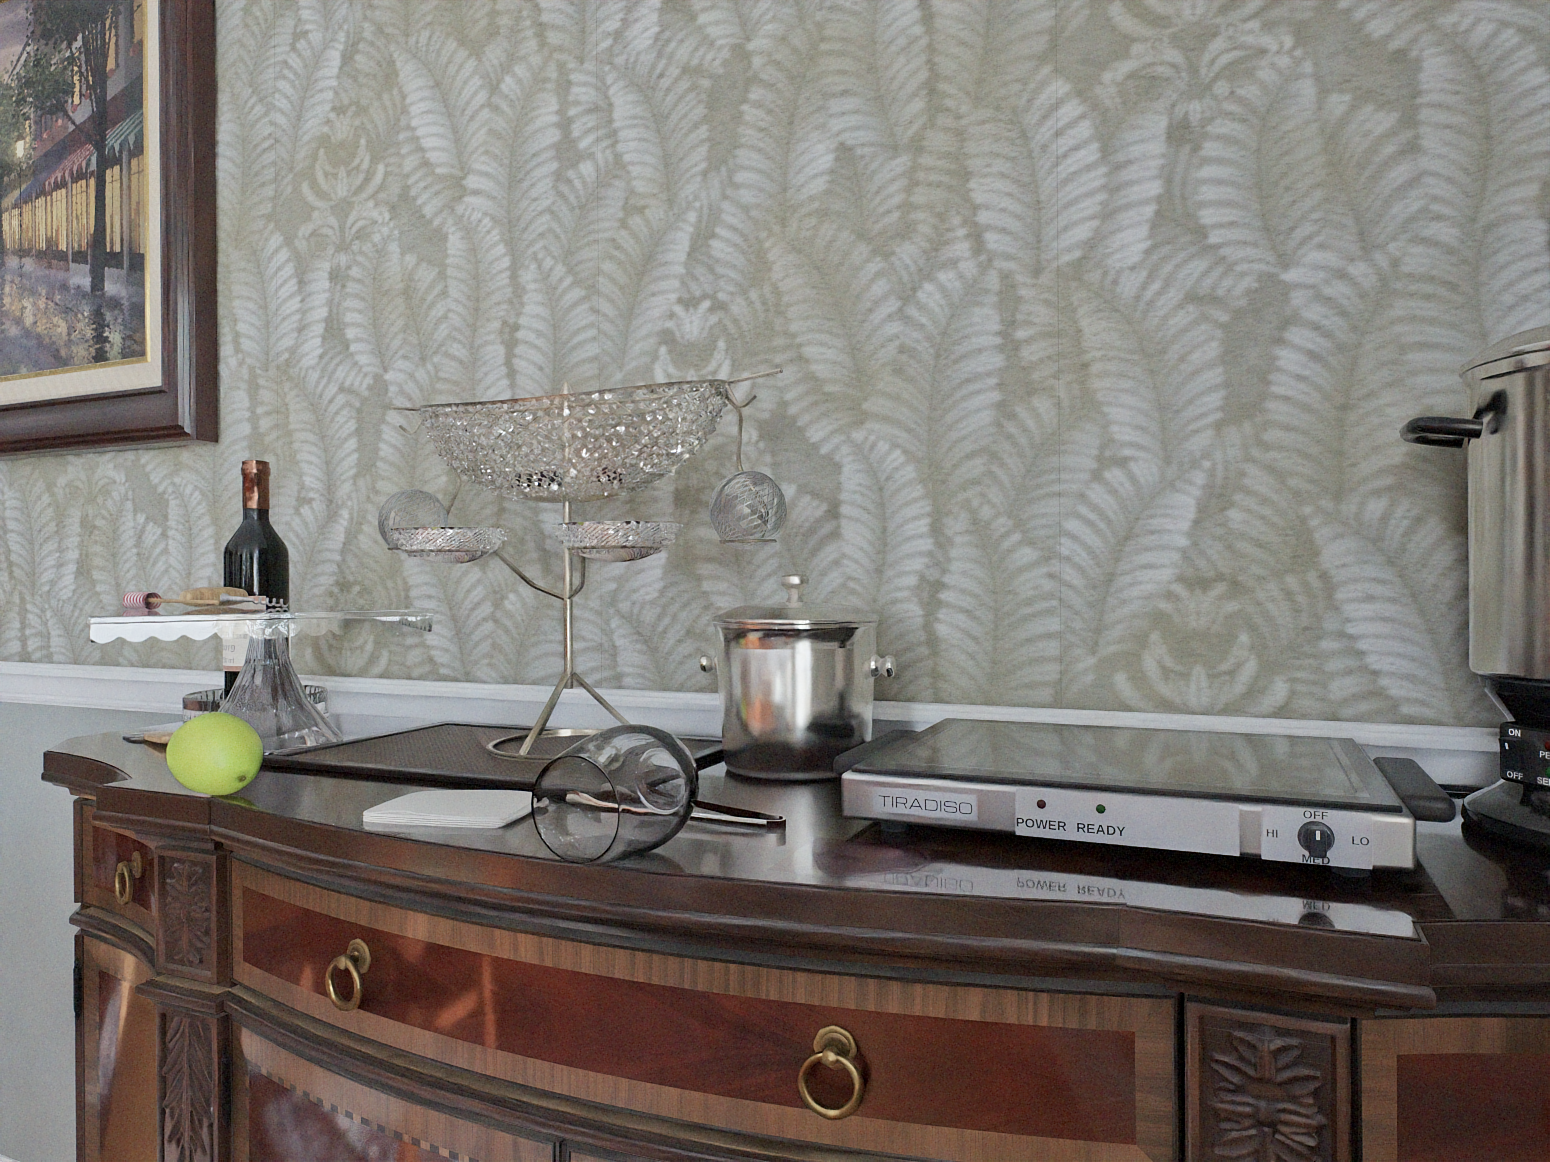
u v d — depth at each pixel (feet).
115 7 5.107
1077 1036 1.937
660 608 3.919
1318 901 1.835
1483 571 2.297
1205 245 3.139
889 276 3.546
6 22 5.465
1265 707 3.077
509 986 2.310
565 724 4.063
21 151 5.417
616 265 3.992
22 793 5.517
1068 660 3.308
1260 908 1.799
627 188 3.971
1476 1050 1.824
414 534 3.263
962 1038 1.979
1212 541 3.134
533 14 4.146
